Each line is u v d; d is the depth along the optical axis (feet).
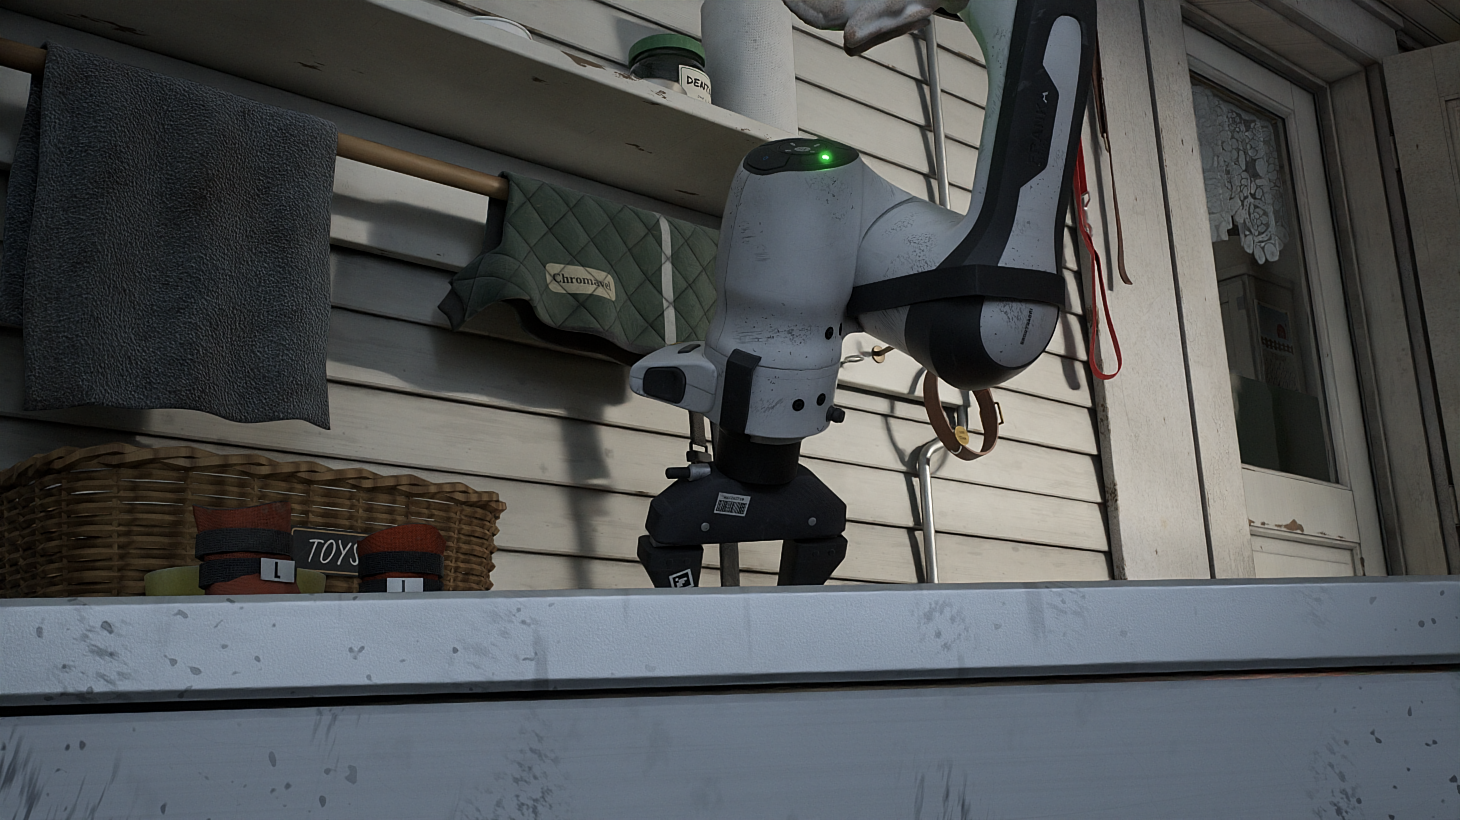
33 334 3.636
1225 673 0.869
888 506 6.225
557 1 5.604
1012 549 6.759
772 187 2.852
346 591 3.360
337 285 4.685
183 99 4.020
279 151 4.194
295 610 0.746
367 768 0.737
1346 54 10.617
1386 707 0.849
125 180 3.844
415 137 4.922
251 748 0.729
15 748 0.709
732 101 5.584
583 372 5.292
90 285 3.718
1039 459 7.056
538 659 0.762
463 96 4.726
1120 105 8.135
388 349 4.765
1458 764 0.848
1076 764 0.806
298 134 4.238
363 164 4.762
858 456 6.164
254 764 0.728
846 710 0.790
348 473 3.389
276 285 4.092
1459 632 0.865
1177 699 0.827
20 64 3.784
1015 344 2.851
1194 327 8.100
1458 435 9.893
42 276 3.675
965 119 7.249
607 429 5.322
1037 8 2.756
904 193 3.081
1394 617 0.860
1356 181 10.710
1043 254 2.857
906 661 0.798
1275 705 0.837
